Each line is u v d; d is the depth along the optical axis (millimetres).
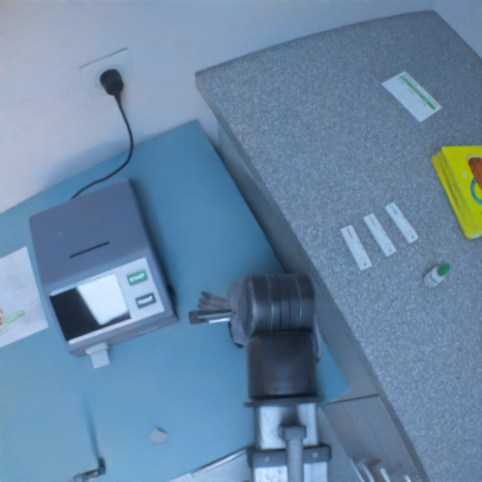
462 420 549
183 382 714
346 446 1158
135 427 685
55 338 739
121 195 711
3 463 646
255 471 377
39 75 601
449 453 531
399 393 570
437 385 572
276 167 700
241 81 767
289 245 858
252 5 686
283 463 377
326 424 1384
